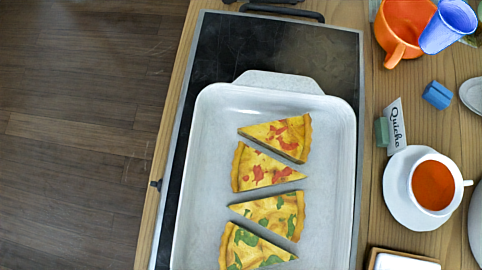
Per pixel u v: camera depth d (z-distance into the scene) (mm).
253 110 437
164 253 392
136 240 1164
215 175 414
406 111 512
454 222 459
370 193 476
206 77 460
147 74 1357
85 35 1422
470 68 537
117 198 1209
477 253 415
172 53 1385
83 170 1239
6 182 1222
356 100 449
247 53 470
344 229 362
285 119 405
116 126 1291
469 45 552
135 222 1183
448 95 492
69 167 1243
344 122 410
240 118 436
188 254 381
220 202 404
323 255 384
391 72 533
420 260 399
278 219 372
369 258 427
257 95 414
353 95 451
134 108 1313
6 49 1414
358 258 448
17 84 1355
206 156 419
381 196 473
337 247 369
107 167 1243
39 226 1172
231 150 423
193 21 562
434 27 403
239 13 496
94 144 1270
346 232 356
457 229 455
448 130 502
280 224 370
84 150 1263
